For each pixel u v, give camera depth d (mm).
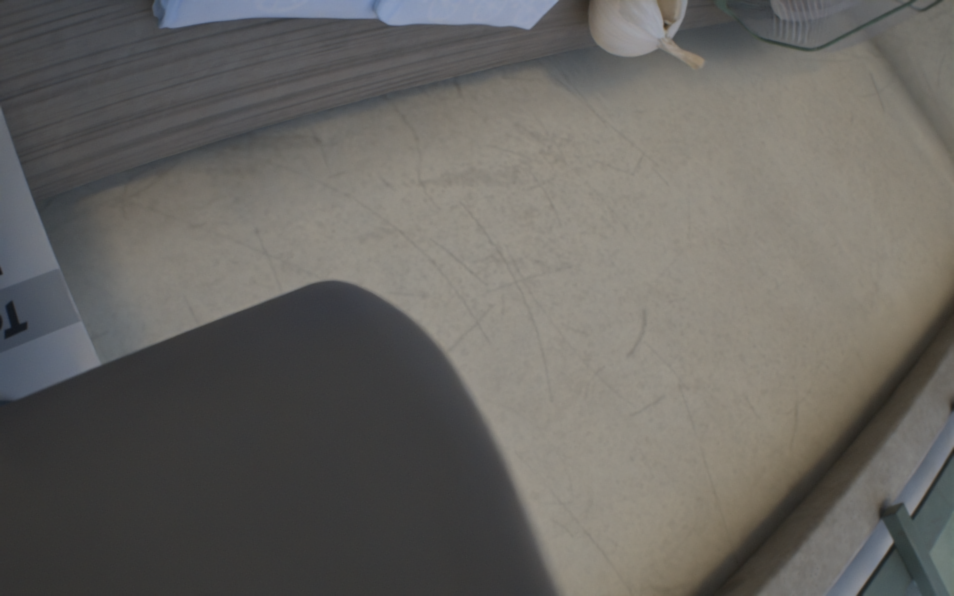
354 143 403
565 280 426
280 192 372
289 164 381
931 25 718
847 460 446
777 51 651
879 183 639
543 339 403
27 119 242
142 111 284
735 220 514
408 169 411
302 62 322
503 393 380
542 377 393
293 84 334
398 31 342
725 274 487
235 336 59
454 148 431
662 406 419
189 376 54
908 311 576
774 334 485
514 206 432
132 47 245
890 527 399
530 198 440
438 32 363
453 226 408
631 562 371
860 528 395
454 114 442
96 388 60
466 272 400
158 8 228
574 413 393
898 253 605
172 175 351
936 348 540
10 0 189
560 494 370
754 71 614
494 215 423
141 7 230
